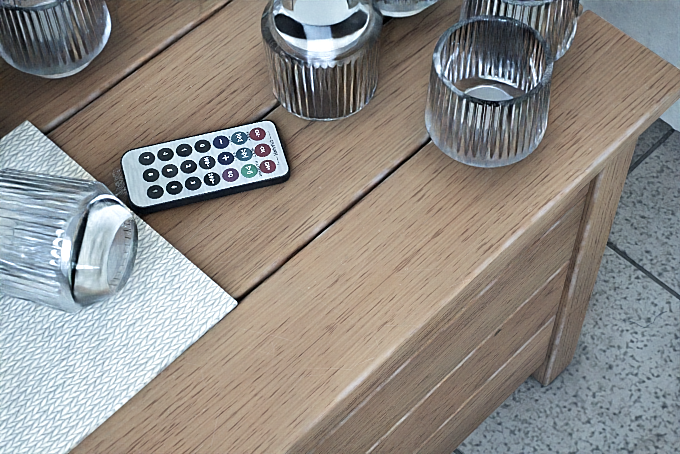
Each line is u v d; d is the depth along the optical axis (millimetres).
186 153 893
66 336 822
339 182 891
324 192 886
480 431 1294
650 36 1431
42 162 898
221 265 855
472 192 884
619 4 1436
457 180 890
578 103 926
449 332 983
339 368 812
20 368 810
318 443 920
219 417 794
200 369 813
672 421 1298
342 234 867
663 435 1289
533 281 1070
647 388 1318
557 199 882
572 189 891
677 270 1395
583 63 946
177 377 810
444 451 1199
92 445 785
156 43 963
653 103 925
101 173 898
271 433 788
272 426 791
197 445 784
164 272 848
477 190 885
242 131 905
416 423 1071
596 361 1336
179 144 898
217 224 873
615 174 1026
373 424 983
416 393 1018
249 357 817
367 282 846
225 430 790
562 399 1312
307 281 847
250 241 865
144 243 860
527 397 1314
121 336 822
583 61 947
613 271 1395
